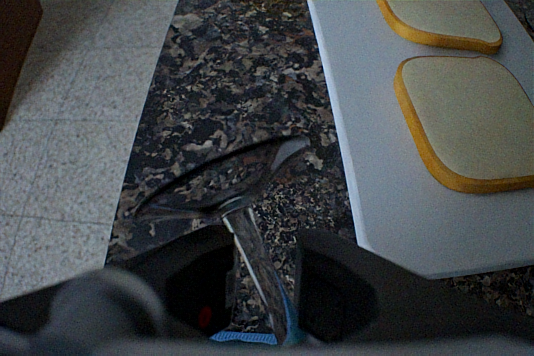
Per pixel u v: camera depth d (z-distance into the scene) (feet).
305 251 0.371
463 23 0.924
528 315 0.623
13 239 3.795
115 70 5.044
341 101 0.809
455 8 0.959
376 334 0.207
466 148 0.711
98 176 4.213
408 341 0.198
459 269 0.633
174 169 0.764
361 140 0.760
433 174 0.715
